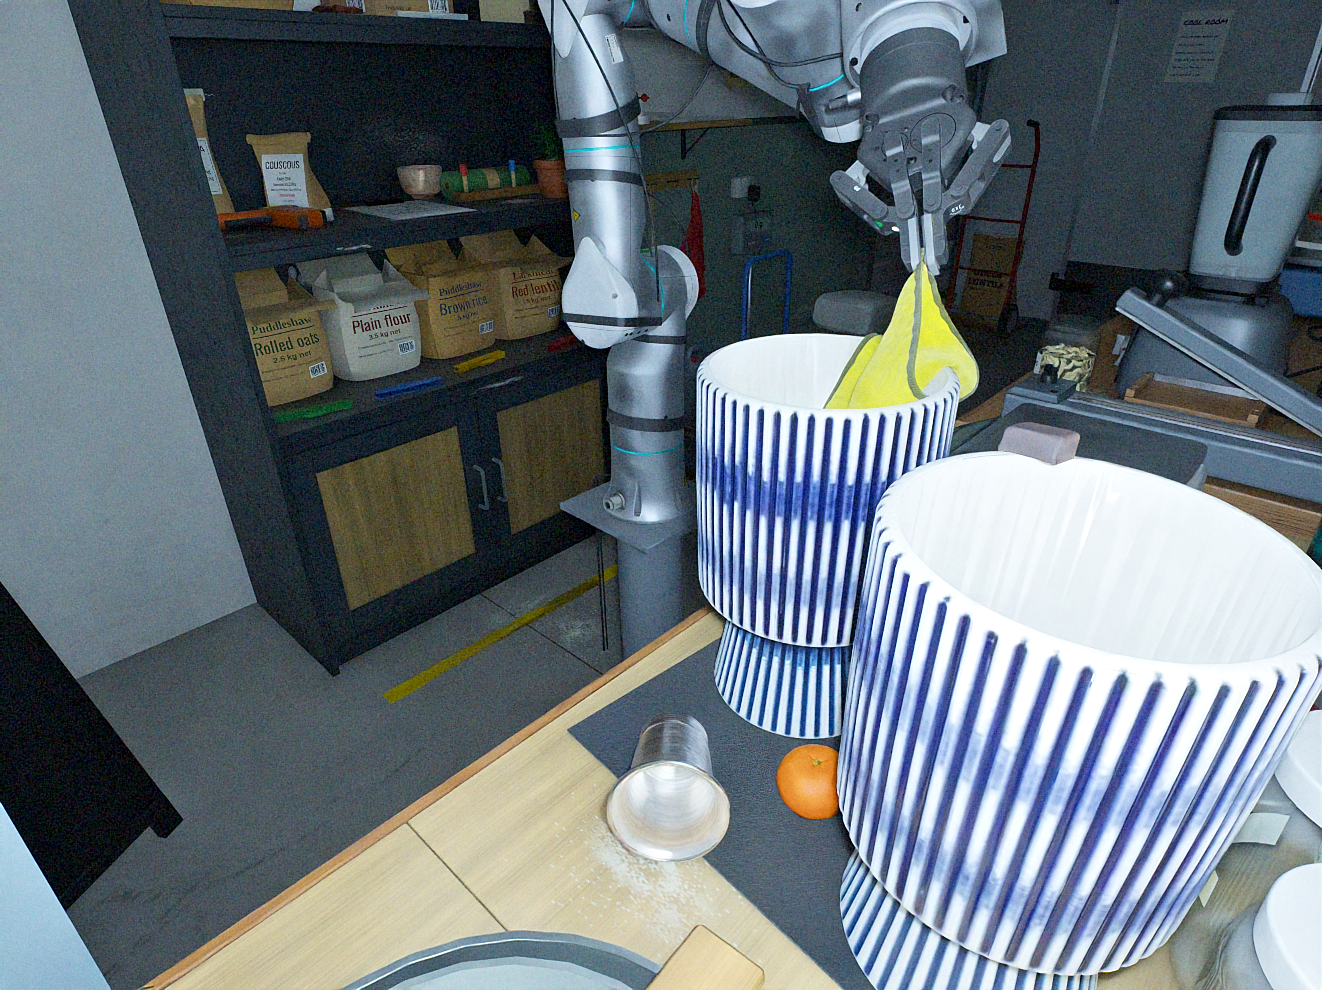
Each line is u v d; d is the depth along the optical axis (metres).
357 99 2.030
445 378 2.012
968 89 4.383
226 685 1.953
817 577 0.516
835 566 0.510
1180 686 0.257
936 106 0.554
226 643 2.104
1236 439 0.925
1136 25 3.841
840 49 0.685
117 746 1.499
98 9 1.465
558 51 0.971
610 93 0.980
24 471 1.770
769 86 0.798
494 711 1.856
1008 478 0.409
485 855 0.521
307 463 1.749
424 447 1.970
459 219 1.837
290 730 1.811
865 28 0.583
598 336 1.102
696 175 3.037
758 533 0.517
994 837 0.317
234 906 1.419
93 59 1.584
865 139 0.577
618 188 1.028
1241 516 0.349
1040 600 0.440
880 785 0.361
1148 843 0.297
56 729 1.408
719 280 3.365
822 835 0.527
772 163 3.382
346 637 1.967
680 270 1.162
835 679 0.589
